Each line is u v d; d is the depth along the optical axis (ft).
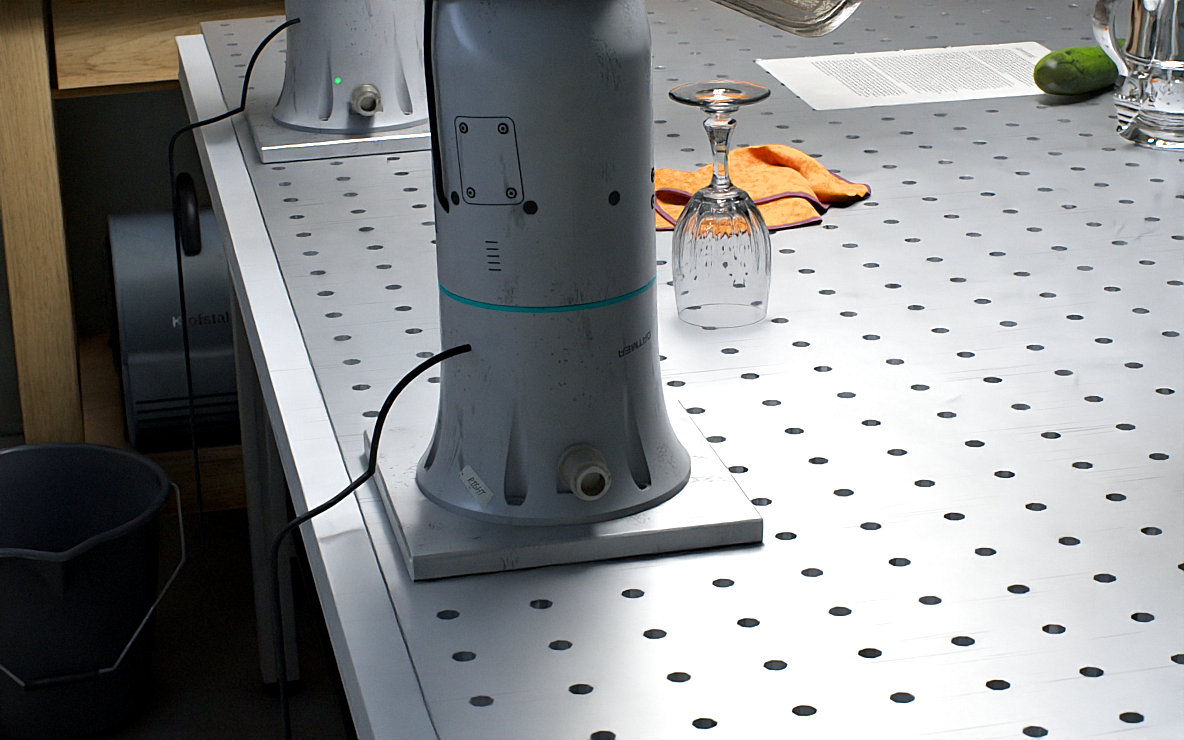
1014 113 7.596
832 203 6.746
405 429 5.143
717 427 5.244
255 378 9.498
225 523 11.551
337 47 7.343
